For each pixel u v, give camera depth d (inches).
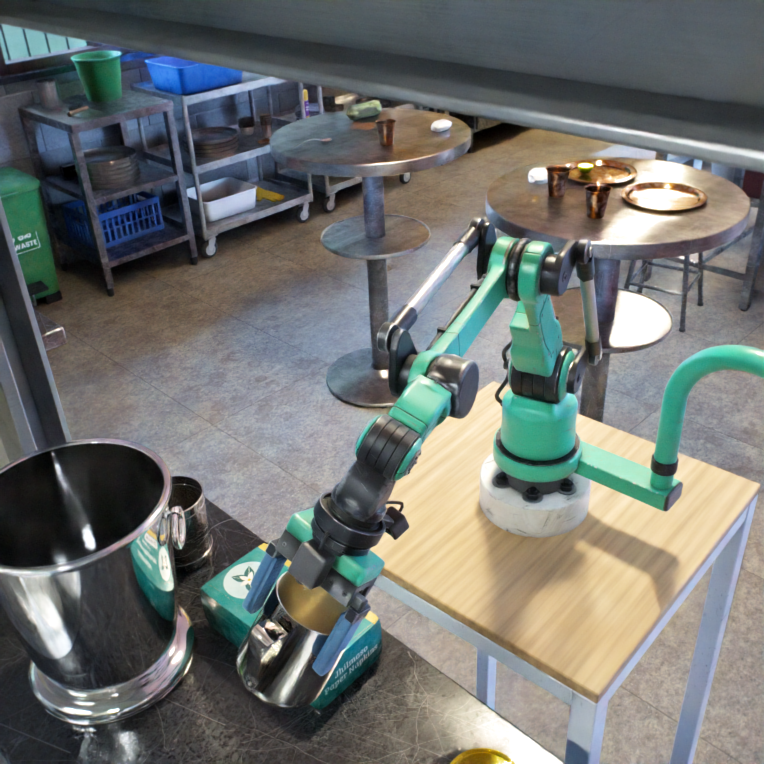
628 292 104.05
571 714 35.80
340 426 125.39
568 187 93.76
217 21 17.12
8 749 34.91
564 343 94.13
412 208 202.19
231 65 14.55
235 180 192.90
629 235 81.43
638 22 10.95
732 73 10.37
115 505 38.59
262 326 153.67
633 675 85.48
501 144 243.66
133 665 35.18
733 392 128.68
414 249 118.60
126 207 170.02
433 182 217.71
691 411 124.84
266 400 132.35
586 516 43.24
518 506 41.41
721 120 9.85
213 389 135.81
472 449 48.53
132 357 145.89
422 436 25.89
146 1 18.61
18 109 161.32
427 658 88.38
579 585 39.21
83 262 182.56
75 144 150.94
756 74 10.18
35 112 157.53
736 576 48.01
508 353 141.60
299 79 13.46
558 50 11.93
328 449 120.60
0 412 38.13
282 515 108.79
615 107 10.54
